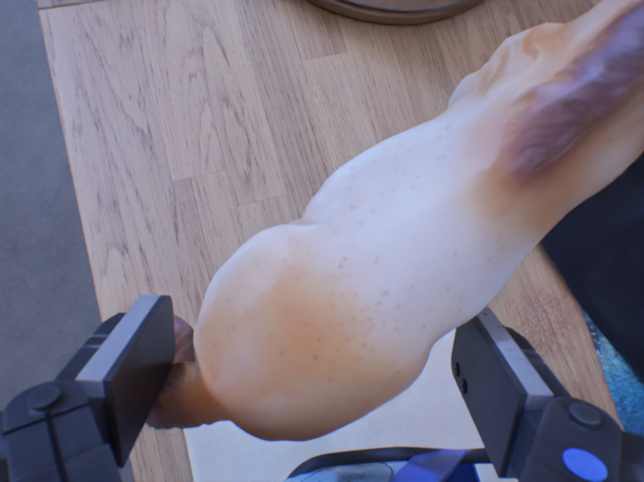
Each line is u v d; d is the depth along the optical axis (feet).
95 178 1.312
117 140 1.341
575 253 1.393
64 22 1.388
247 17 1.474
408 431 1.293
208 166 1.363
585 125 0.258
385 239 0.298
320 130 1.434
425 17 1.515
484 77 0.341
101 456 0.197
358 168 0.338
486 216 0.296
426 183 0.307
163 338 0.372
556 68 0.271
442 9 1.513
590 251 1.400
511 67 0.298
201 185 1.349
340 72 1.481
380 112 1.473
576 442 0.241
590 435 0.246
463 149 0.302
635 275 1.461
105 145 1.334
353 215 0.308
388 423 1.289
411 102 1.495
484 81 0.334
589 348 1.416
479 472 1.297
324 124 1.439
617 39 0.241
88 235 1.279
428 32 1.555
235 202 1.354
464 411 1.324
